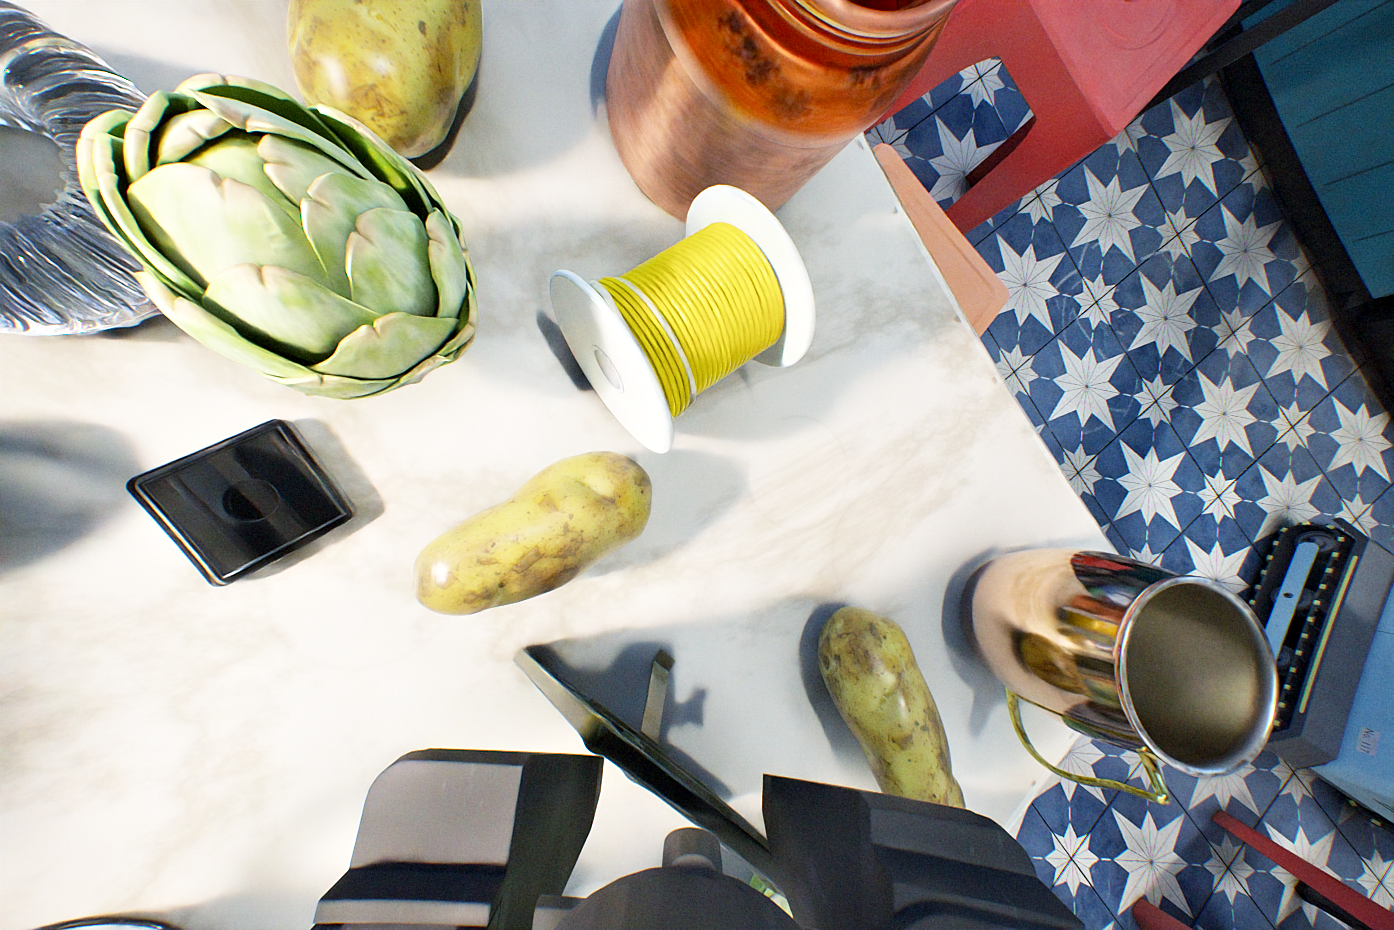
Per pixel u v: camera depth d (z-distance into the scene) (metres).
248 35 0.242
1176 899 1.403
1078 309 1.406
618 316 0.208
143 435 0.226
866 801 0.113
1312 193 1.570
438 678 0.254
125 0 0.232
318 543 0.241
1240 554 1.531
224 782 0.231
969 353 0.356
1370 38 1.376
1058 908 0.102
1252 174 1.579
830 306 0.326
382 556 0.248
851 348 0.329
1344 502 1.641
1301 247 1.625
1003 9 0.795
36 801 0.217
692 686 0.291
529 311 0.271
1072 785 1.338
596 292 0.200
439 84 0.226
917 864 0.107
